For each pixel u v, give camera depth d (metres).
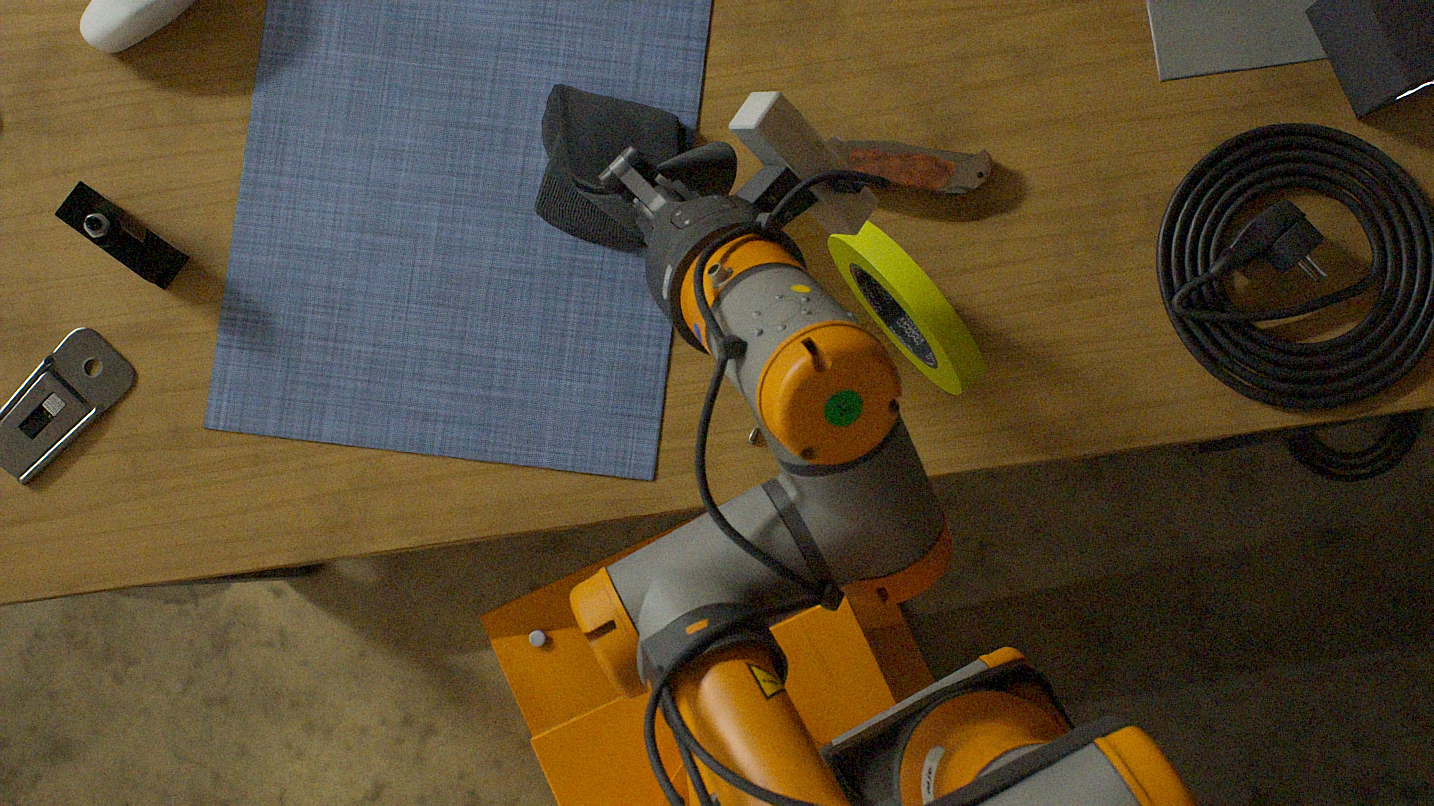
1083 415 1.091
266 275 1.098
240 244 1.100
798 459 0.784
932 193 1.098
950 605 1.912
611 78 1.111
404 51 1.113
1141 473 1.927
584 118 1.093
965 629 1.910
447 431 1.088
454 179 1.105
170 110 1.110
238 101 1.111
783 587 0.800
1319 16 1.099
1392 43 1.032
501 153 1.106
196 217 1.103
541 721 1.887
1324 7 1.088
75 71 1.113
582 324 1.095
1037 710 0.857
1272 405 1.091
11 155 1.107
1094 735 0.677
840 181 0.883
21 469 1.081
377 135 1.108
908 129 1.109
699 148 1.051
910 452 0.803
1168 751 1.896
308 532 1.083
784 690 0.764
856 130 1.109
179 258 1.085
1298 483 1.926
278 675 1.904
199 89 1.112
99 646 1.907
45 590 1.079
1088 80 1.113
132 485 1.086
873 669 1.076
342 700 1.901
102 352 1.092
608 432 1.088
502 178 1.105
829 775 0.727
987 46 1.115
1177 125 1.110
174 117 1.110
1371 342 1.089
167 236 1.102
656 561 0.805
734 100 1.111
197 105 1.111
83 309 1.097
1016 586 1.914
